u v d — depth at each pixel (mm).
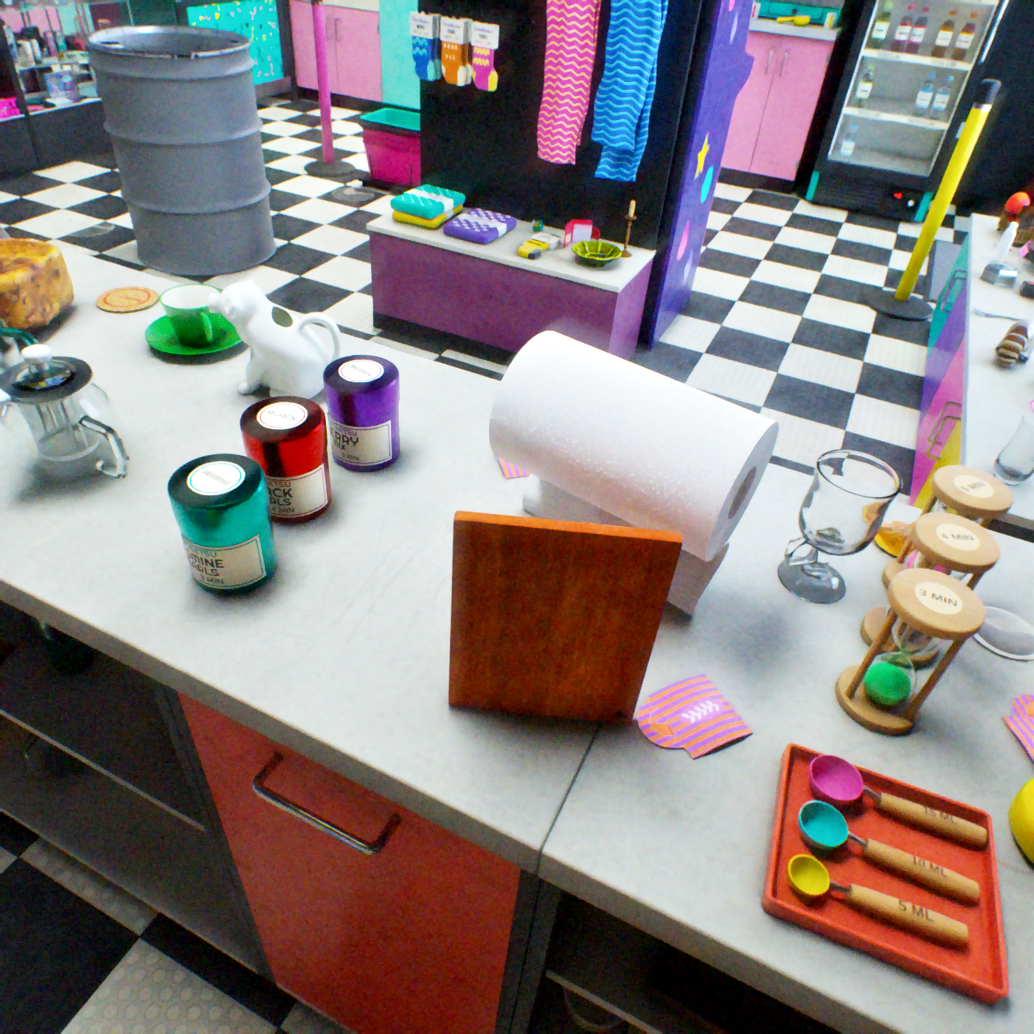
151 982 1280
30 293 1017
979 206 4888
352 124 5558
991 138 4677
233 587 712
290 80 5873
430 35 2624
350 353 1087
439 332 3009
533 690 617
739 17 2623
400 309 3033
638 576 527
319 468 779
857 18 4641
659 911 522
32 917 1345
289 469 756
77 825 1377
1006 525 1615
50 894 1377
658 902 526
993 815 592
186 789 1036
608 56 2375
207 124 3072
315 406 778
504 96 2764
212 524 659
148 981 1281
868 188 4561
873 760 623
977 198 4869
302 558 763
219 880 1318
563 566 527
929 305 3622
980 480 711
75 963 1294
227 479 678
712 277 3769
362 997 1037
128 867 1326
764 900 522
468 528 512
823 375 3061
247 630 687
